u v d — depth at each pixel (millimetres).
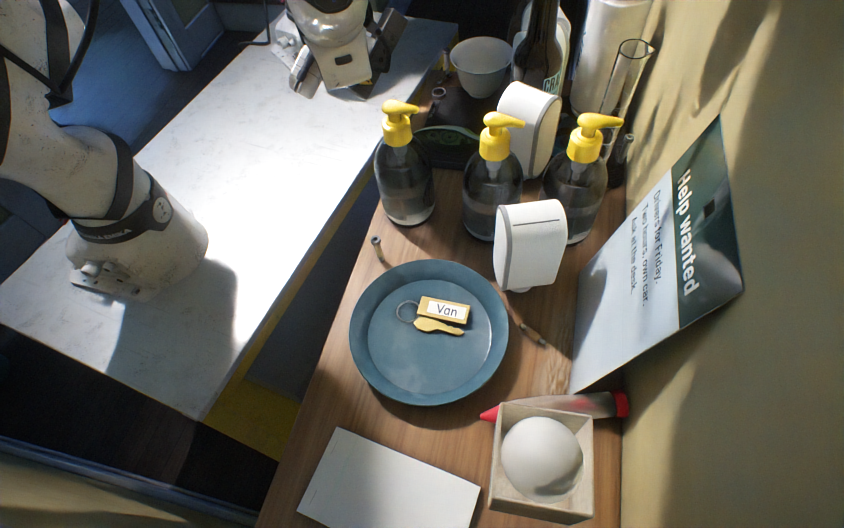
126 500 825
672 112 418
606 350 377
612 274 408
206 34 2395
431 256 531
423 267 505
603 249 448
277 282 699
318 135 876
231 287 702
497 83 642
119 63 2439
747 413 214
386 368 459
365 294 487
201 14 2340
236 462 1255
